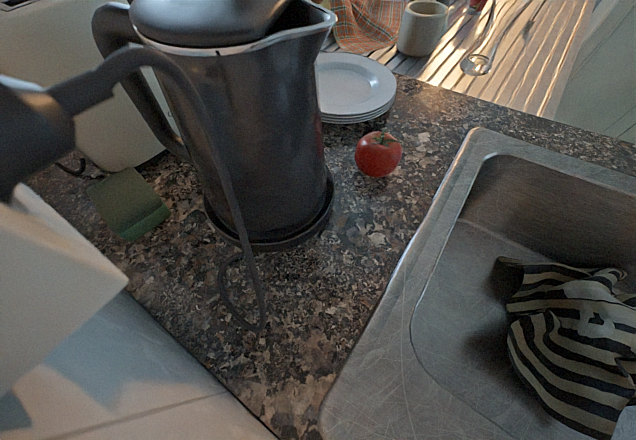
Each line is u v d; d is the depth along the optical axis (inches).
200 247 12.08
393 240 12.16
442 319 16.46
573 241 16.75
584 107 52.32
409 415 8.46
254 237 11.69
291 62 6.28
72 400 3.78
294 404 8.73
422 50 26.18
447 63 26.43
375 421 8.39
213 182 8.98
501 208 18.03
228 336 9.94
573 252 17.26
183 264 11.61
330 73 18.84
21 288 2.40
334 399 8.67
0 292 2.28
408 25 25.06
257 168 8.11
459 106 17.89
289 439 8.23
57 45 9.52
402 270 11.18
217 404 7.32
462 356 15.30
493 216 18.84
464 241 19.53
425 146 15.69
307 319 10.26
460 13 33.22
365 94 17.44
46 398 3.51
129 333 7.34
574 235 16.45
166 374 6.69
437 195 13.43
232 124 6.78
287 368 9.33
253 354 9.59
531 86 23.86
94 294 3.08
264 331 10.03
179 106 6.76
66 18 9.41
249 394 8.90
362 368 9.22
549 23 30.98
